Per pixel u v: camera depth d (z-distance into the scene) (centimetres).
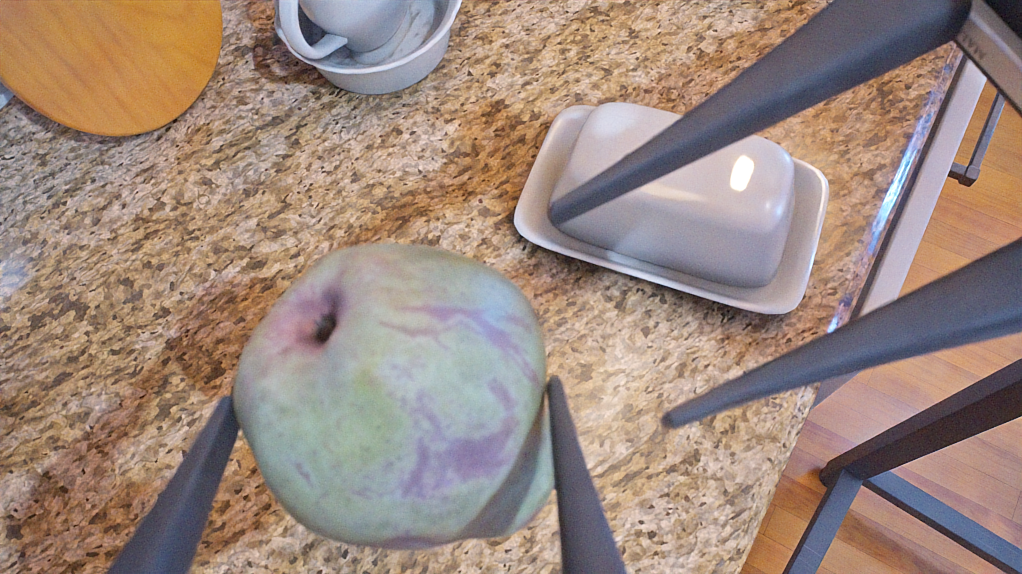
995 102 63.4
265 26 58.5
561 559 13.5
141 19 50.7
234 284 49.5
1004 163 151.2
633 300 46.9
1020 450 128.6
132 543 13.9
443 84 54.9
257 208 51.7
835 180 49.3
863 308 49.9
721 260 44.2
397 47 55.7
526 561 41.1
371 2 47.9
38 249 51.7
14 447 46.0
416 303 15.2
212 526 43.1
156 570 13.5
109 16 49.1
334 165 52.7
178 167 53.6
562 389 16.8
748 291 46.0
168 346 48.0
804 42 19.1
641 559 40.8
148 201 52.6
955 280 16.4
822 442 131.5
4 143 55.7
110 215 52.4
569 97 53.6
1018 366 73.9
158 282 49.9
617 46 55.2
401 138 53.2
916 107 51.2
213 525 43.2
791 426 43.4
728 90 19.0
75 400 46.9
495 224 49.9
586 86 53.9
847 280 46.5
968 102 55.7
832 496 114.7
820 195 47.0
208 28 54.6
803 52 19.0
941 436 89.6
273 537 42.6
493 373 15.5
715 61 54.0
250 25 58.7
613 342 45.9
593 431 43.8
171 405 46.3
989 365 134.9
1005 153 152.1
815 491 128.3
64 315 49.4
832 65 18.8
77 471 45.1
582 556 13.0
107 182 53.6
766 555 124.7
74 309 49.6
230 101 55.7
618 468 42.8
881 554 123.5
